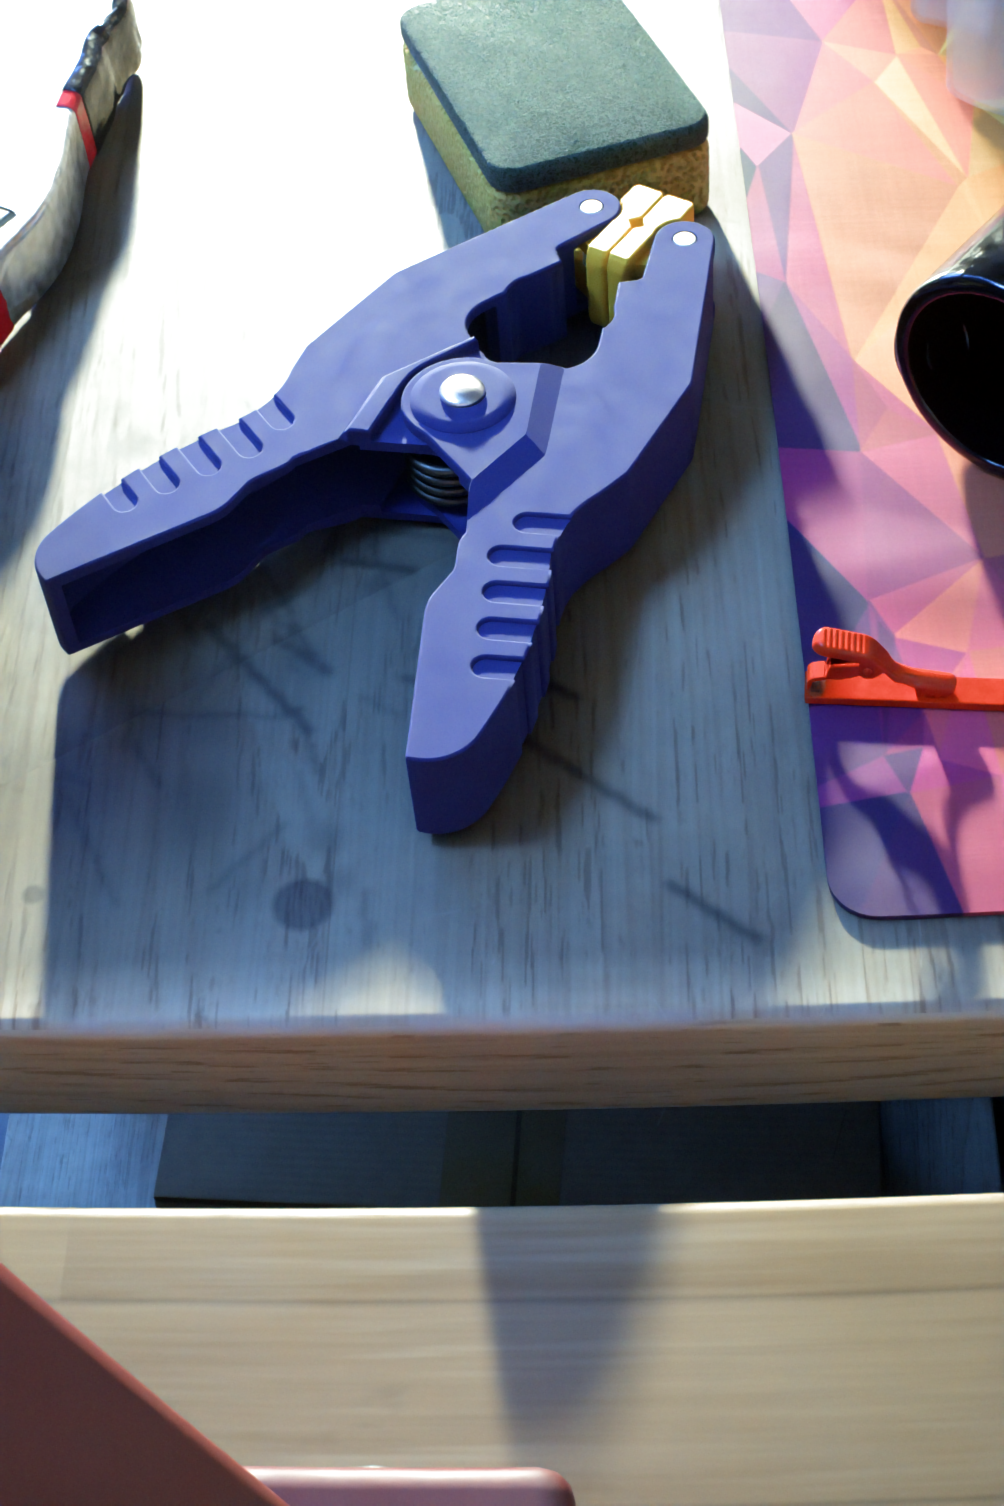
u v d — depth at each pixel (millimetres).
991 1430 386
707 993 452
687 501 543
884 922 460
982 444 539
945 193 613
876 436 551
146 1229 426
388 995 457
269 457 520
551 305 568
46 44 702
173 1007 459
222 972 464
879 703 493
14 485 565
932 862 466
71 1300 417
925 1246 411
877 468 543
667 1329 405
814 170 623
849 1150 874
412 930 467
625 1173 875
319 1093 474
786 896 466
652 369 530
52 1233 427
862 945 456
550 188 591
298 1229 424
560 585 508
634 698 504
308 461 523
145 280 615
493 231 570
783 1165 872
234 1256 421
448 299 553
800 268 595
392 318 550
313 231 624
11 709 515
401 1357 405
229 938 469
